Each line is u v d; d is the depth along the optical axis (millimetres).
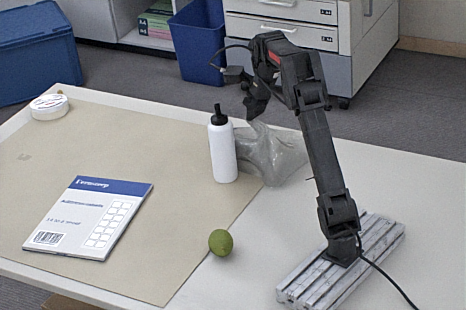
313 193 2240
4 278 3236
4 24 4353
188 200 2259
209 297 1954
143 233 2163
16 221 2252
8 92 4294
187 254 2080
